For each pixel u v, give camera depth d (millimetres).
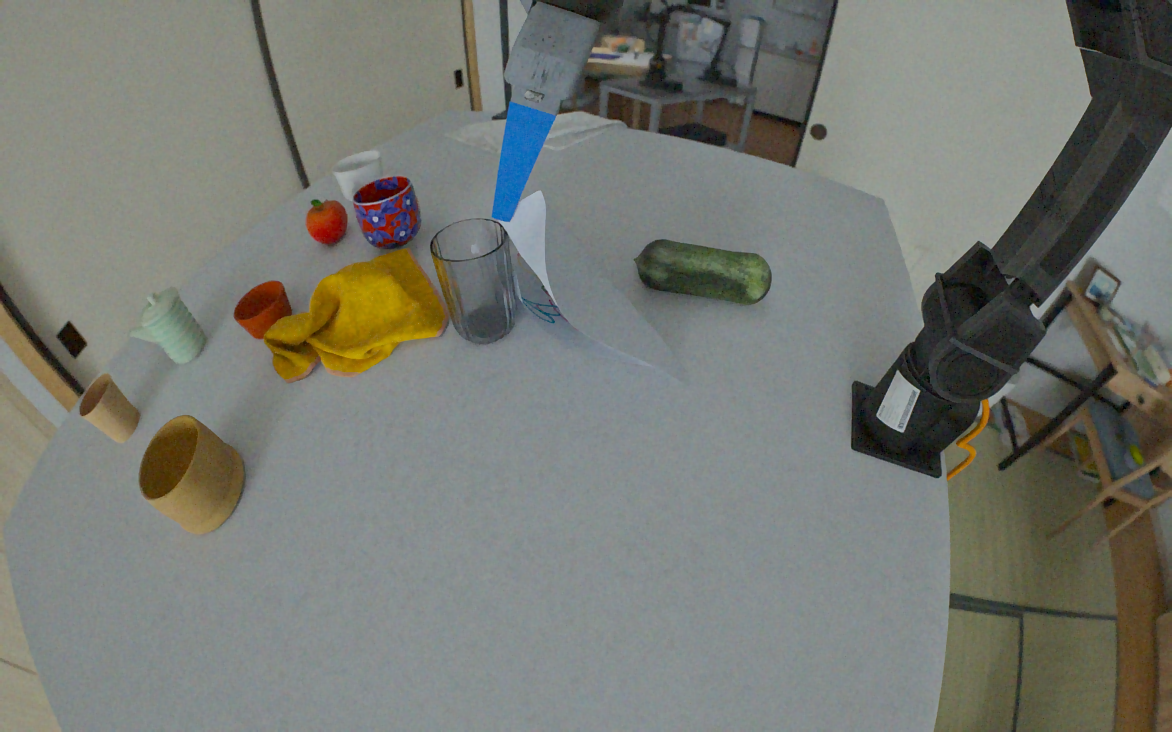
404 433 314
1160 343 842
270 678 176
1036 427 1414
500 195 288
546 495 289
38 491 185
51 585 133
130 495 231
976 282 236
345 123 981
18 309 253
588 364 369
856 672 206
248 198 799
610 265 465
